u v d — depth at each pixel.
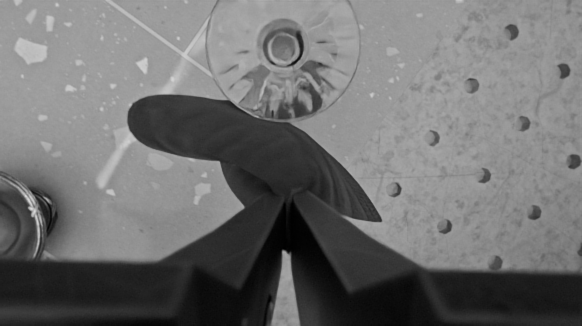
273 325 0.352
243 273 0.060
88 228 0.345
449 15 0.332
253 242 0.071
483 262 0.348
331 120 0.338
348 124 0.339
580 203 0.345
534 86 0.338
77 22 0.333
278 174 0.103
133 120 0.137
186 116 0.130
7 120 0.338
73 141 0.340
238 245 0.069
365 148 0.341
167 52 0.334
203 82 0.336
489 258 0.360
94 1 0.332
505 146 0.341
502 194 0.344
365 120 0.338
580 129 0.340
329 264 0.065
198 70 0.336
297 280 0.093
